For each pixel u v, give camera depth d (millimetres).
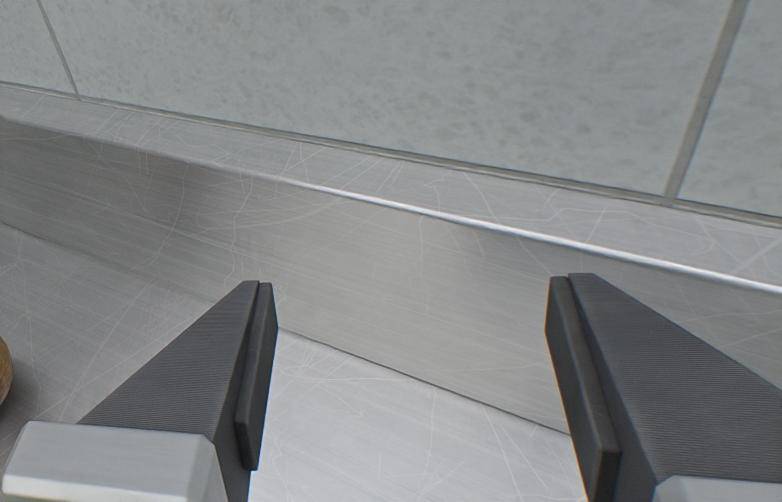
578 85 177
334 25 207
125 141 285
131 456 85
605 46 167
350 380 292
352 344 292
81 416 332
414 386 281
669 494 64
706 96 162
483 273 216
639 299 189
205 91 261
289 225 256
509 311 221
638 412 76
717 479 64
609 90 174
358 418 282
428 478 260
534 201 200
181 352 107
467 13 181
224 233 287
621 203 190
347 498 266
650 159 181
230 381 98
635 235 184
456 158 216
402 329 262
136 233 335
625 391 79
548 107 186
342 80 220
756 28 147
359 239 238
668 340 85
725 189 175
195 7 234
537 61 179
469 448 261
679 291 179
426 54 196
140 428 93
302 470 278
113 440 87
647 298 187
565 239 190
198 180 270
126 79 285
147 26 255
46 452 89
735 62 153
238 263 298
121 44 271
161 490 79
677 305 183
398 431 273
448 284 229
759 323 173
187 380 100
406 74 204
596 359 88
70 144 310
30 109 325
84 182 328
